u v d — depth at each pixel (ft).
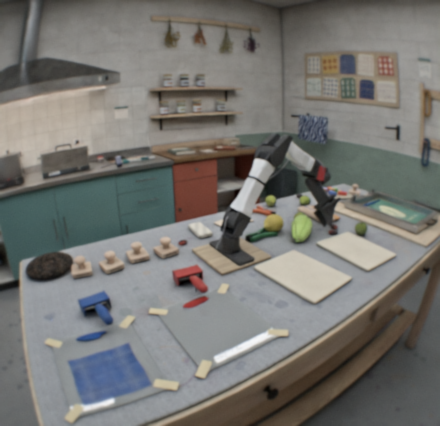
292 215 4.876
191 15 9.923
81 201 8.203
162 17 9.350
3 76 6.264
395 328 4.987
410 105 8.244
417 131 8.300
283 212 5.013
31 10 6.184
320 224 4.501
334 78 10.624
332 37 10.067
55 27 7.543
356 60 9.501
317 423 4.109
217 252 3.678
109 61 9.059
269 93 12.859
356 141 10.617
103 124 9.658
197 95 11.159
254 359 2.134
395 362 5.074
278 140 3.512
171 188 9.606
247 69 11.922
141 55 9.561
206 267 3.433
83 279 3.188
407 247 3.655
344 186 6.485
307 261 3.402
